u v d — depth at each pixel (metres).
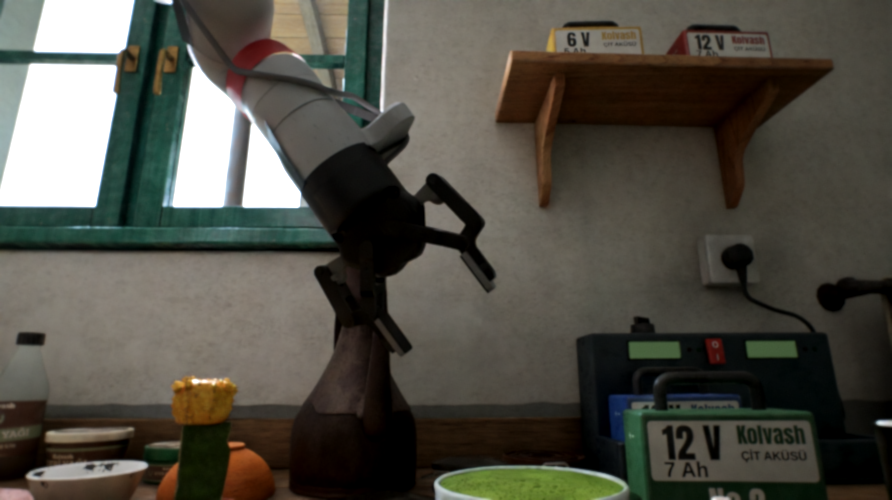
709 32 0.809
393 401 0.581
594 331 0.803
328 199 0.384
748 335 0.702
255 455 0.545
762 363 0.692
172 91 1.011
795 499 0.406
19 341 0.664
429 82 0.907
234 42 0.409
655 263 0.836
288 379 0.768
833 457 0.579
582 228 0.847
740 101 0.817
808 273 0.842
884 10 0.989
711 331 0.811
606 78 0.756
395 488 0.545
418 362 0.781
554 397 0.775
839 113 0.925
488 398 0.771
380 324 0.409
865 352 0.811
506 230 0.840
